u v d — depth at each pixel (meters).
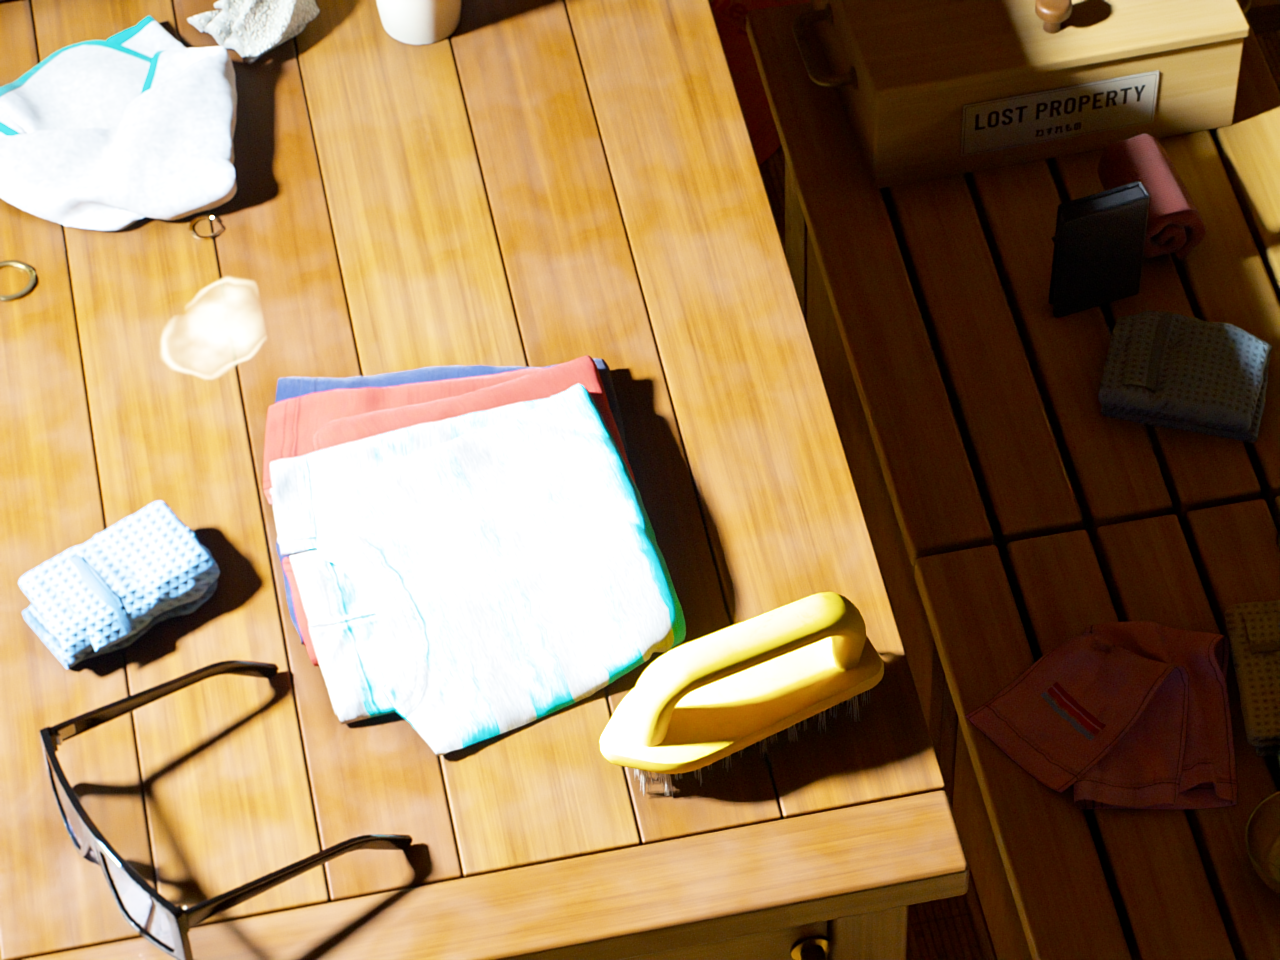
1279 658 2.351
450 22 2.277
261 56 2.270
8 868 1.898
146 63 2.249
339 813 1.927
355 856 1.911
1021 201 2.635
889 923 2.003
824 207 2.623
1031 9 2.607
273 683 1.976
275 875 1.852
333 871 1.904
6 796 1.925
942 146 2.619
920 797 1.947
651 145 2.236
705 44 2.292
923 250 2.601
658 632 1.977
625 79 2.270
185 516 2.044
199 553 1.990
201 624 1.999
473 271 2.166
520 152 2.228
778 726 1.932
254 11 2.249
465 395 2.068
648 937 1.897
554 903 1.897
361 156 2.221
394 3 2.255
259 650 1.990
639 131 2.243
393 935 1.881
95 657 1.983
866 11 2.599
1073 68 2.593
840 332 2.571
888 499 2.672
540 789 1.941
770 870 1.915
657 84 2.269
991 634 2.393
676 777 1.949
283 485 2.040
